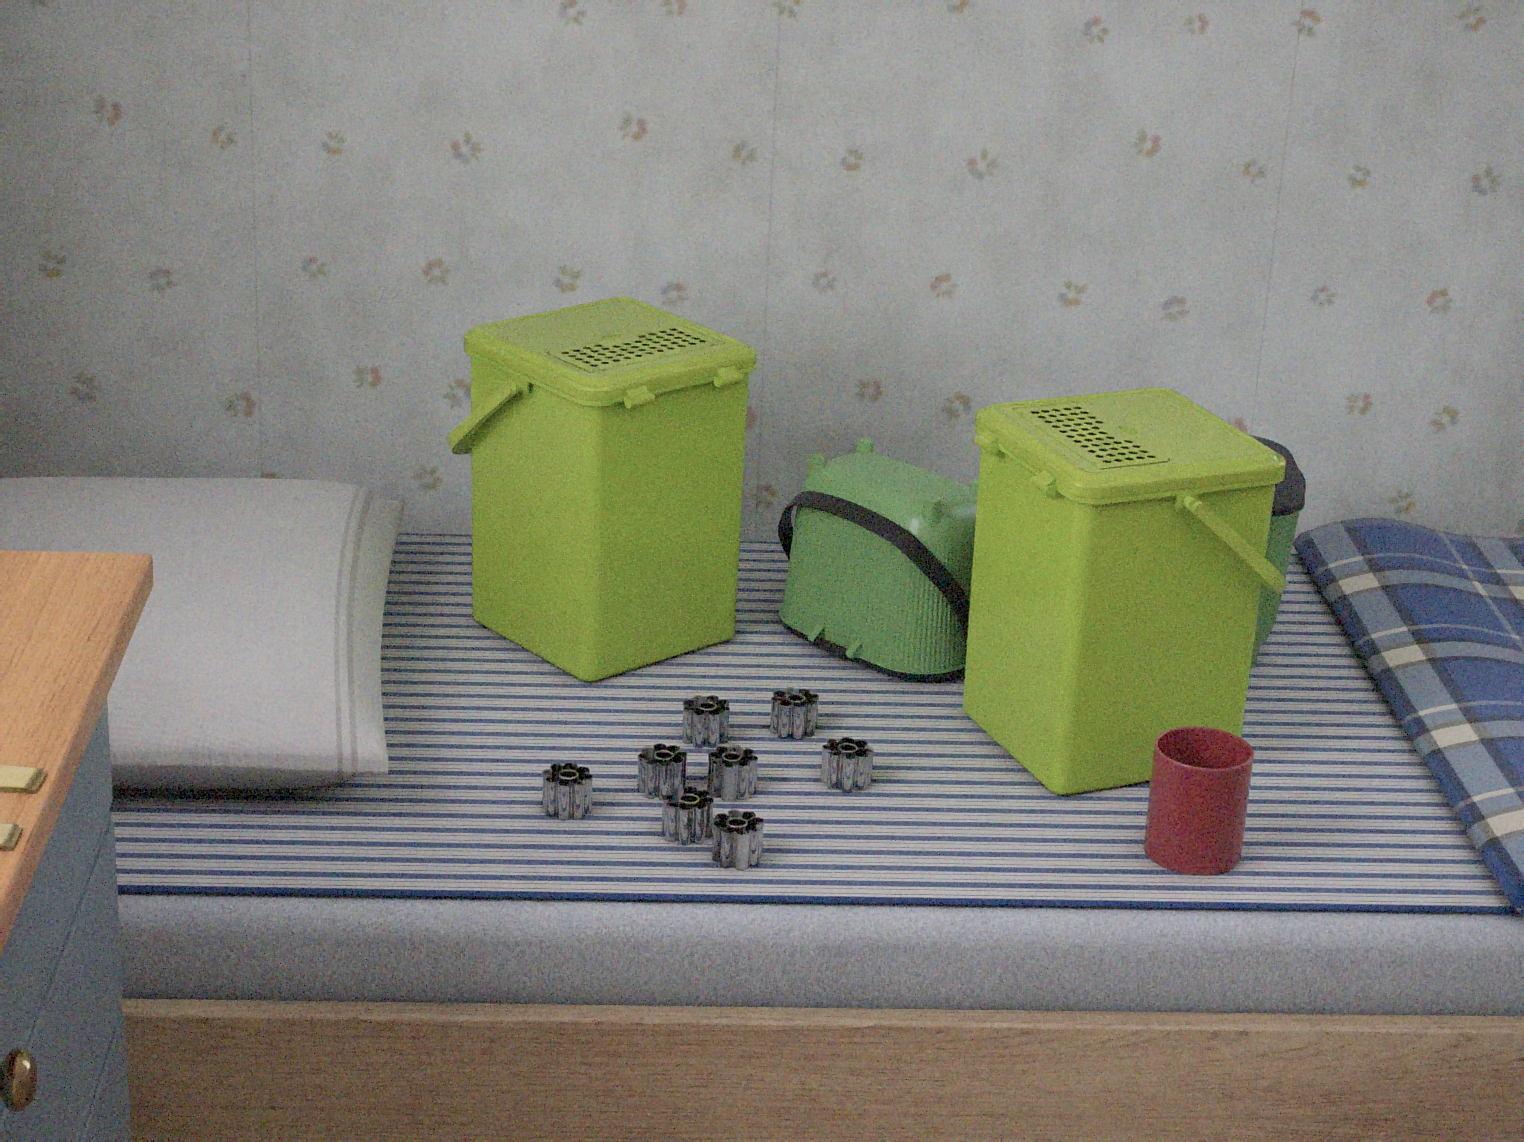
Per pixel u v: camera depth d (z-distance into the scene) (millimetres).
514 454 2492
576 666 2494
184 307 2802
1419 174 2808
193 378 2832
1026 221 2808
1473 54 2762
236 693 2205
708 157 2767
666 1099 2150
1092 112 2767
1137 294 2845
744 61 2730
